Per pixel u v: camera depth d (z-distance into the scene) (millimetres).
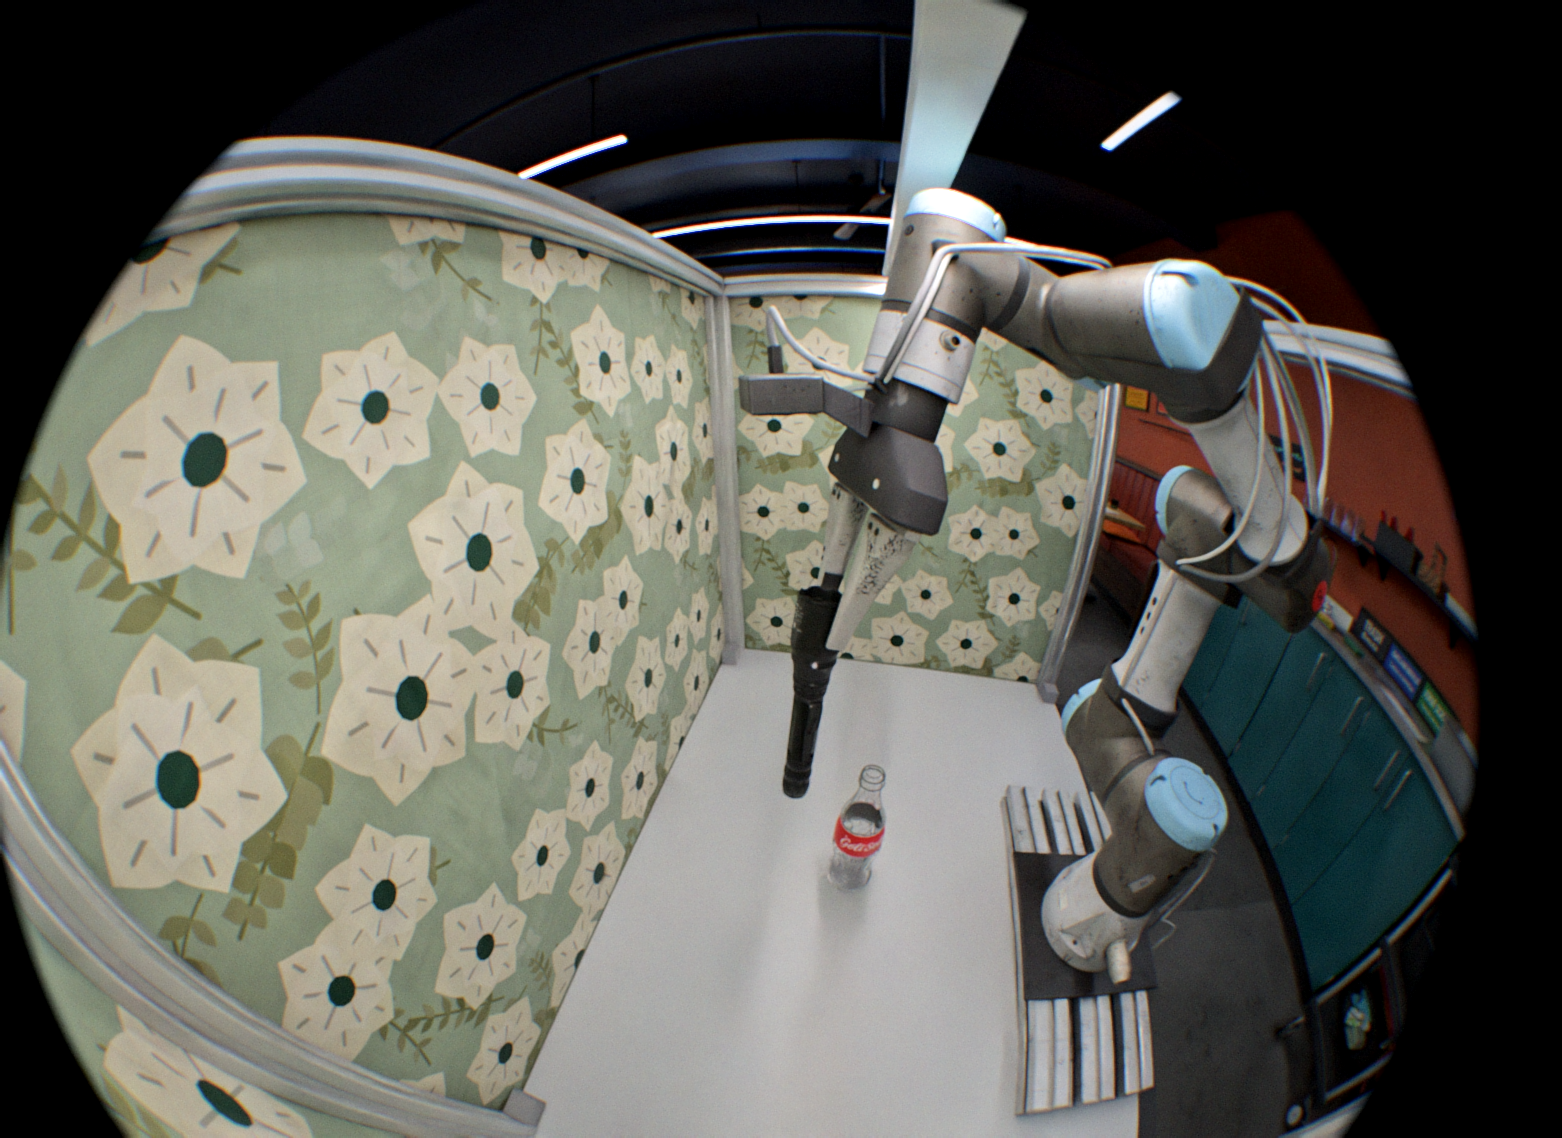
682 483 565
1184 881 1069
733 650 850
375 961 185
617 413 380
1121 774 315
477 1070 257
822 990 405
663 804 612
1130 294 91
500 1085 282
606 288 300
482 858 289
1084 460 519
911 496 217
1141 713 305
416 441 186
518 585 302
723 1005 399
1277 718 999
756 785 632
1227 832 1157
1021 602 696
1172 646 274
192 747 92
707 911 486
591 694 426
